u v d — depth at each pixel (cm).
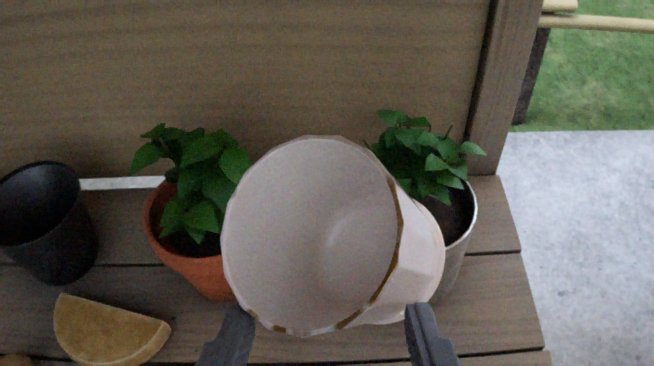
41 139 63.8
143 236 63.2
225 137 47.9
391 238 28.7
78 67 55.6
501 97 58.3
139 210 66.0
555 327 141.9
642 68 223.7
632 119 199.8
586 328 140.8
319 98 60.2
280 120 62.7
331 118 62.6
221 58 55.6
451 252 47.9
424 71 57.4
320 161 25.1
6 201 56.6
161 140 49.4
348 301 28.8
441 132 64.5
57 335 51.4
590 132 195.1
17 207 58.2
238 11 51.2
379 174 24.1
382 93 59.7
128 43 53.5
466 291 56.6
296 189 26.7
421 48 55.0
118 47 53.9
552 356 136.0
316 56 55.7
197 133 49.6
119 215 65.5
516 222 167.7
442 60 56.2
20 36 51.8
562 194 174.8
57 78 56.5
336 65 56.7
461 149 46.0
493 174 68.4
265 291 24.5
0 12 49.3
